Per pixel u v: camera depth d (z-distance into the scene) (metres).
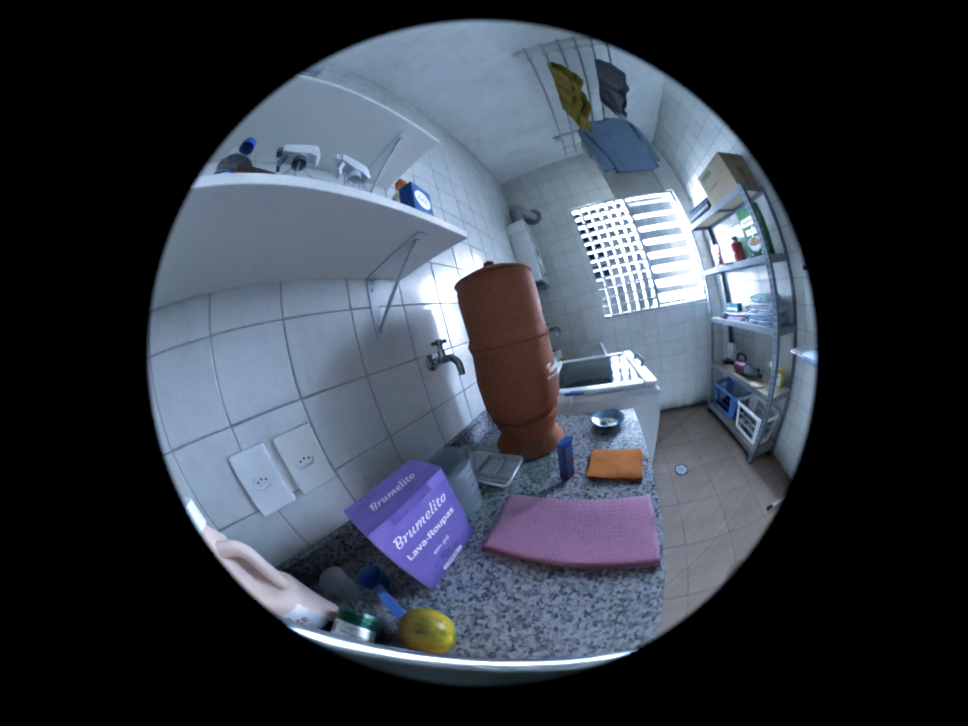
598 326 1.662
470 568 0.190
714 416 0.883
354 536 0.218
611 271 1.492
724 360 0.797
